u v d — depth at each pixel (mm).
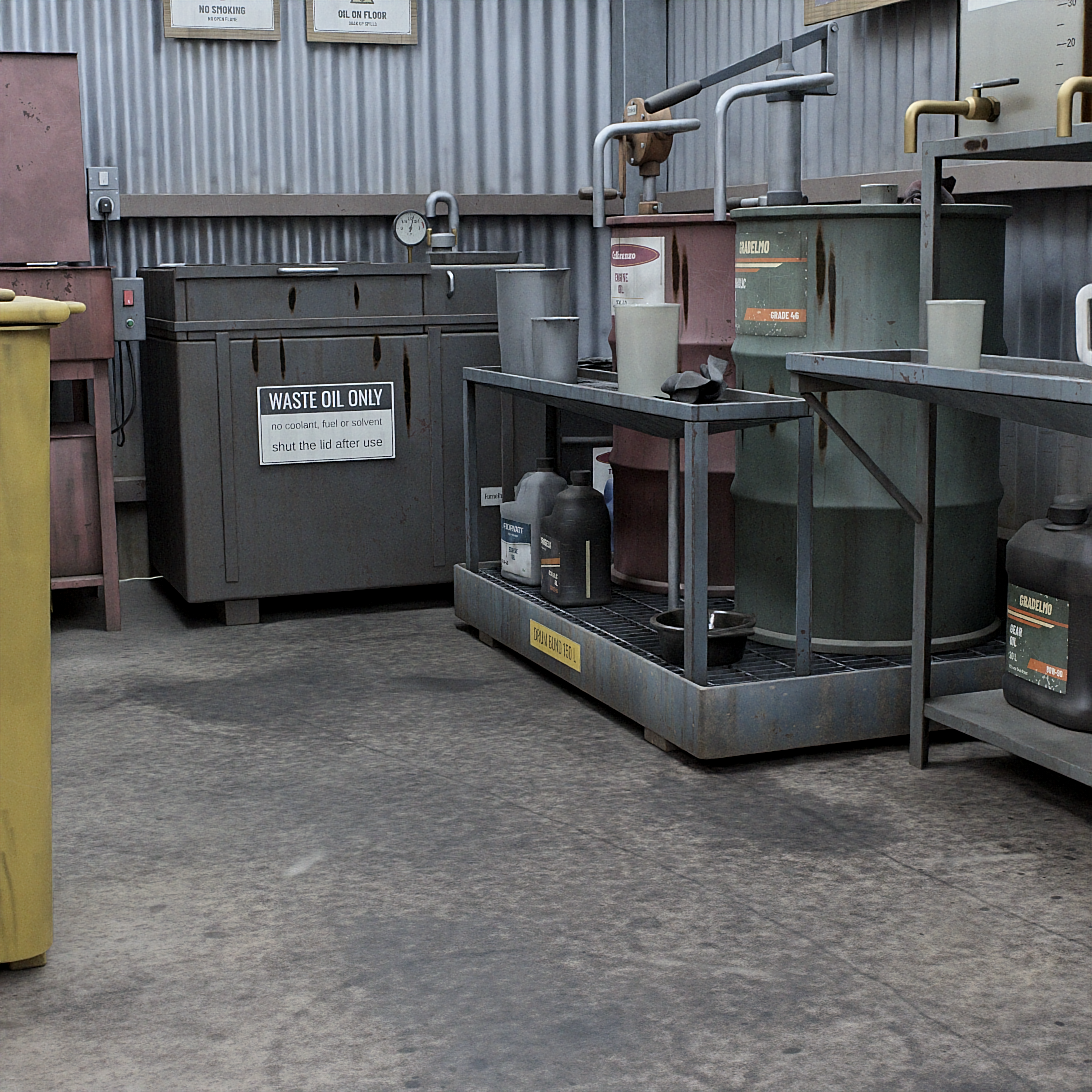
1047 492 3892
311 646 4316
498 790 3126
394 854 2794
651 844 2827
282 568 4575
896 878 2656
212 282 4401
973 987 2254
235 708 3722
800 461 3248
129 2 5016
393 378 4608
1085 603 2948
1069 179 3571
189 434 4436
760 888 2623
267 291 4454
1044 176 3647
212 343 4424
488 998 2242
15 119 4810
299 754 3368
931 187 3054
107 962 2368
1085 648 2960
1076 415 2346
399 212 5284
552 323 3973
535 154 5529
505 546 4342
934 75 4167
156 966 2353
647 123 3804
